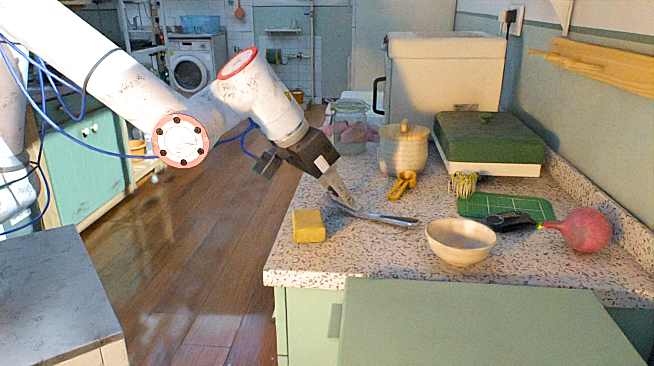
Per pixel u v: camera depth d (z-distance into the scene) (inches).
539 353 20.07
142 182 135.97
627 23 32.42
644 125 29.93
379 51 104.12
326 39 225.50
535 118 49.39
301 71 232.44
